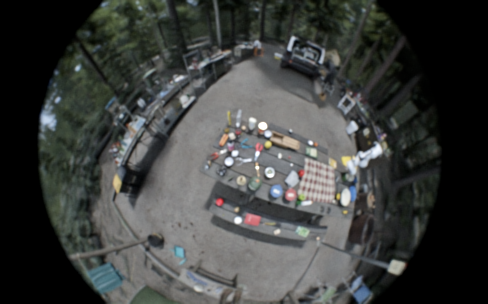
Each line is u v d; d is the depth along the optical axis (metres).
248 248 1.196
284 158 1.061
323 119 2.344
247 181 0.967
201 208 1.489
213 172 1.002
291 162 1.047
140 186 1.549
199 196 1.574
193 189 1.619
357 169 1.672
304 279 0.687
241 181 0.912
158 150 1.925
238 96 2.581
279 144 1.101
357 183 1.508
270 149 1.104
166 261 0.892
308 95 2.805
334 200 0.812
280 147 1.115
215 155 1.076
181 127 2.168
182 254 1.048
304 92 2.865
